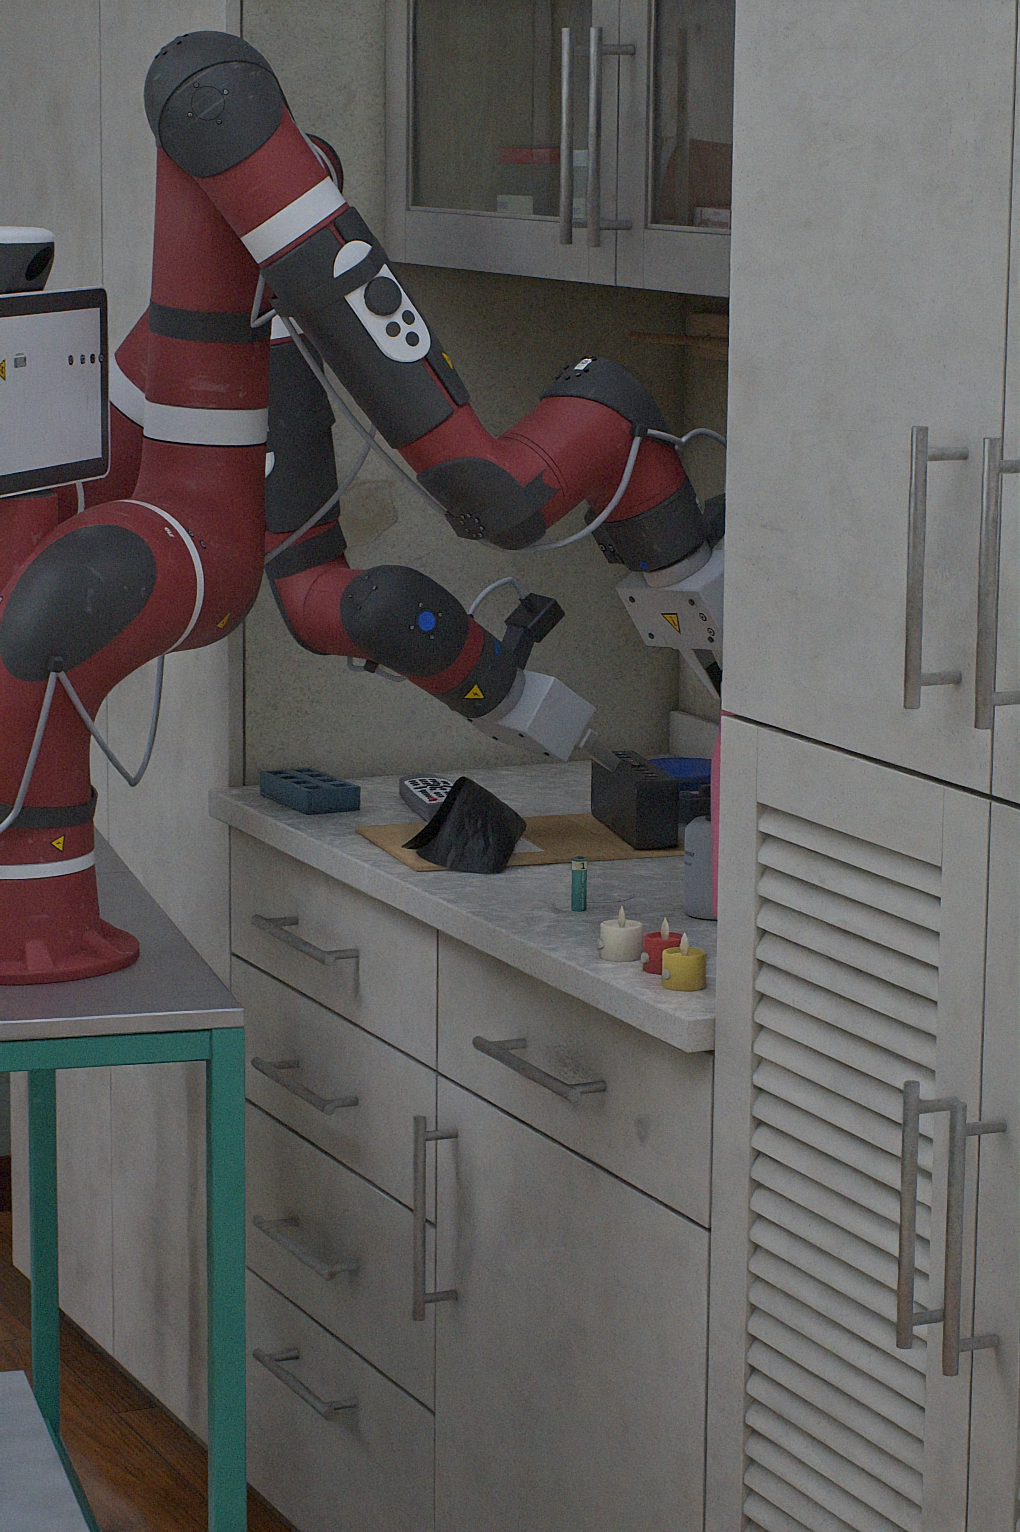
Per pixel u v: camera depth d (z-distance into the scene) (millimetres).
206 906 4076
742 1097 2973
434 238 3838
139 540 3007
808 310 2792
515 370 4050
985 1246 2654
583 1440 3289
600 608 4144
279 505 3561
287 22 3871
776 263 2831
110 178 4199
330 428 3578
